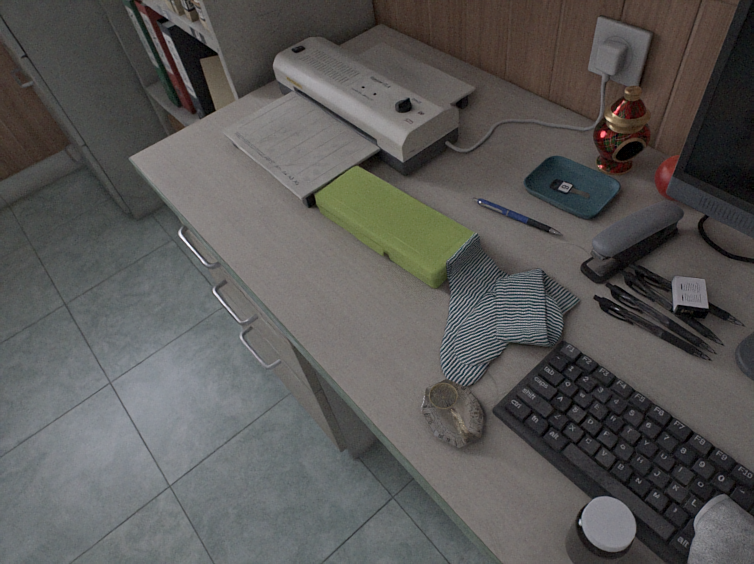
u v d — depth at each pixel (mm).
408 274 735
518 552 510
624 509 441
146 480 1384
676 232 716
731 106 519
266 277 762
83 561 1278
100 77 1662
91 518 1340
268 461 1377
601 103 830
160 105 1790
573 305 668
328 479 1330
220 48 1002
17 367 1658
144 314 1729
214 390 1525
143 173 948
